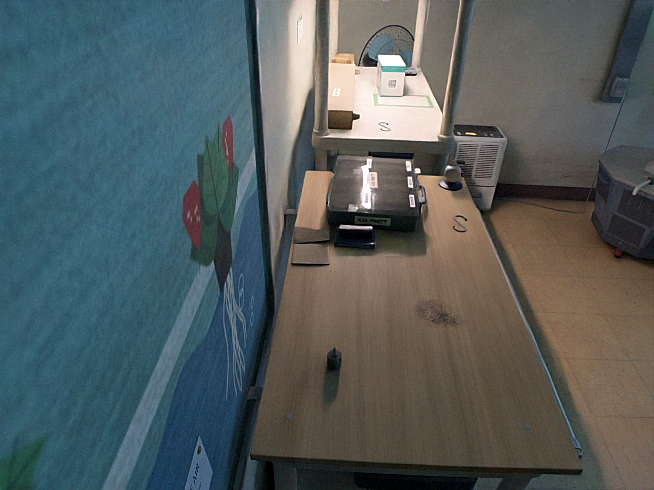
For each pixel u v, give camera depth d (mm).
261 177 864
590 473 1590
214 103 535
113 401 318
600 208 2727
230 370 678
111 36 292
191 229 475
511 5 2573
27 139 219
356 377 786
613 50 2673
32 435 230
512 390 766
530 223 2983
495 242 2794
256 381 898
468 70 2797
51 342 245
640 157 2682
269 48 965
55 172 243
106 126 294
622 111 2880
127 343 338
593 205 3200
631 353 2061
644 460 1627
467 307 935
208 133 518
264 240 932
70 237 260
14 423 216
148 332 376
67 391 261
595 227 2803
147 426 379
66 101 249
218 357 606
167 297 416
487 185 2895
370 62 2492
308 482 1058
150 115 361
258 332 907
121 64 308
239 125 667
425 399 750
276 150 1135
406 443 684
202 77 485
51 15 230
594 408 1817
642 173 2497
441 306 937
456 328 885
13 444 215
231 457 704
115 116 305
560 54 2708
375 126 1523
